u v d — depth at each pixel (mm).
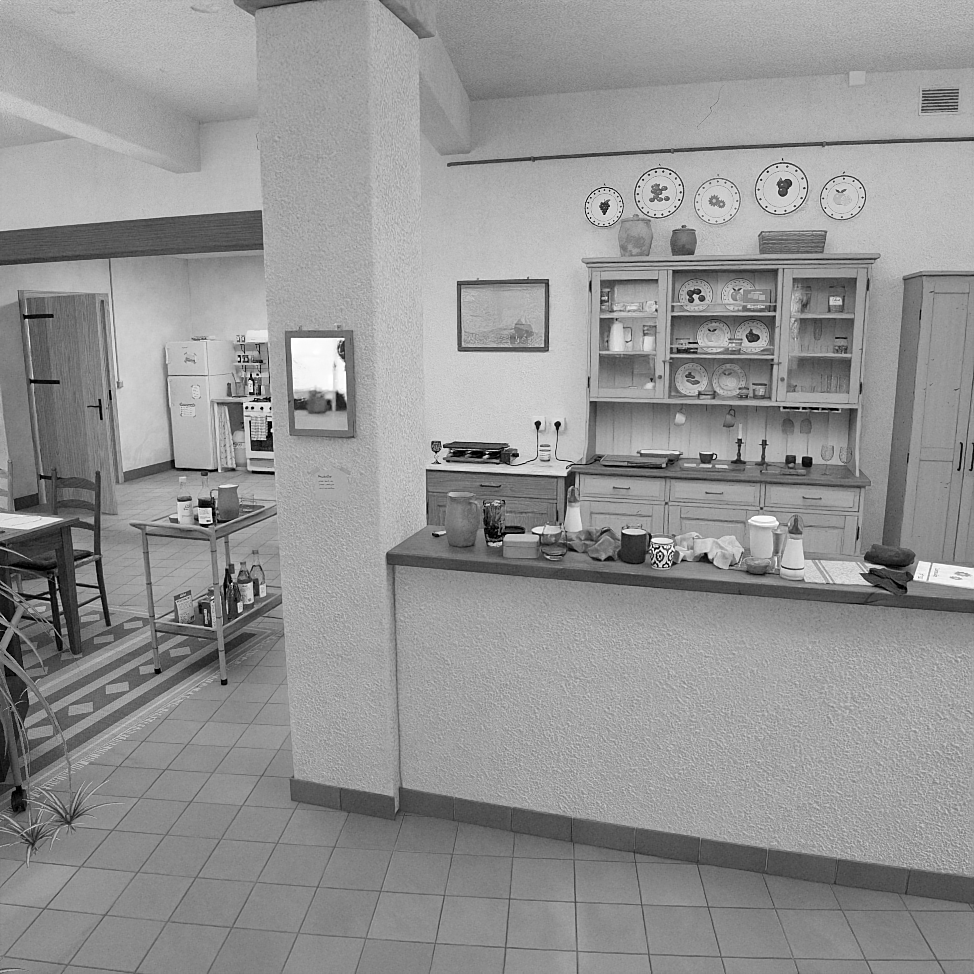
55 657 4110
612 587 2431
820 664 2288
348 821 2747
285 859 2539
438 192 5080
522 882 2433
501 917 2282
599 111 4699
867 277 4175
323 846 2611
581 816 2609
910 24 3518
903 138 4252
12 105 3749
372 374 2468
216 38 3885
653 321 4816
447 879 2451
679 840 2511
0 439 6873
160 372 9452
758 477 4331
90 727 3378
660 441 4939
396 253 2541
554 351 5053
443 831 2692
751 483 4380
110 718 3462
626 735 2508
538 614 2519
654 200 4695
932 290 3928
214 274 9732
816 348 4572
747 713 2379
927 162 4240
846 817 2347
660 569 2373
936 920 2214
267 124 2417
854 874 2362
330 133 2363
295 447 2597
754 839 2446
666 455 4767
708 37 3774
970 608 2092
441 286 5191
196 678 3880
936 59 3976
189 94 4825
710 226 4640
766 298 4414
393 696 2708
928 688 2209
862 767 2306
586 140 4753
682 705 2435
